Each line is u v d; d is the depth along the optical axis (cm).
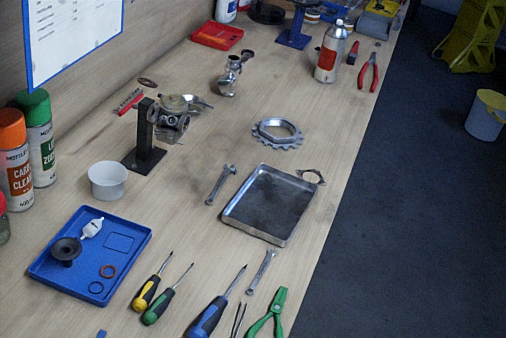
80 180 107.3
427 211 262.5
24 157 91.2
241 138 128.3
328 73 155.4
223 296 87.8
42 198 101.4
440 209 265.5
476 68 411.0
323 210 112.5
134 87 138.8
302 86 153.9
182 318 85.6
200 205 107.6
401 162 293.0
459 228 256.0
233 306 89.2
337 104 149.1
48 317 80.9
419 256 235.9
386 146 303.3
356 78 164.2
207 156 120.6
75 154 113.5
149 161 114.9
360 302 209.7
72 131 119.7
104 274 89.5
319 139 133.5
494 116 315.5
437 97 365.4
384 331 199.8
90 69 119.3
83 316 82.4
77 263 90.3
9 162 89.4
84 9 69.0
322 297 208.8
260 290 92.9
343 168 125.5
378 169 284.0
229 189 112.9
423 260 234.3
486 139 328.7
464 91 382.1
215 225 103.8
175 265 94.2
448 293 220.4
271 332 86.3
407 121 330.5
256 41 173.2
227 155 122.1
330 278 217.5
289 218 108.5
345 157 129.2
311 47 176.8
